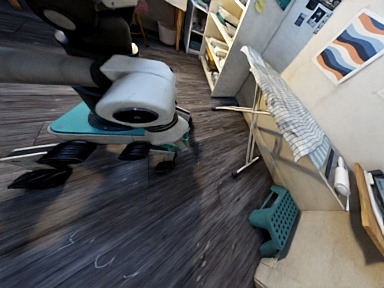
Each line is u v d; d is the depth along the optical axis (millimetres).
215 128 1065
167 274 483
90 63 160
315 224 713
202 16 1524
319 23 741
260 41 996
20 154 345
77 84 160
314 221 738
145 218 536
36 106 547
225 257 610
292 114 573
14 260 350
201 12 1483
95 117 403
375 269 407
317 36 754
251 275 626
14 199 400
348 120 649
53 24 198
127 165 603
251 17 781
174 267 503
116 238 465
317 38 754
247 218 778
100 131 400
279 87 719
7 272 337
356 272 427
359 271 424
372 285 379
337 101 685
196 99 1141
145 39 1130
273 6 798
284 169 1003
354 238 528
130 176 587
